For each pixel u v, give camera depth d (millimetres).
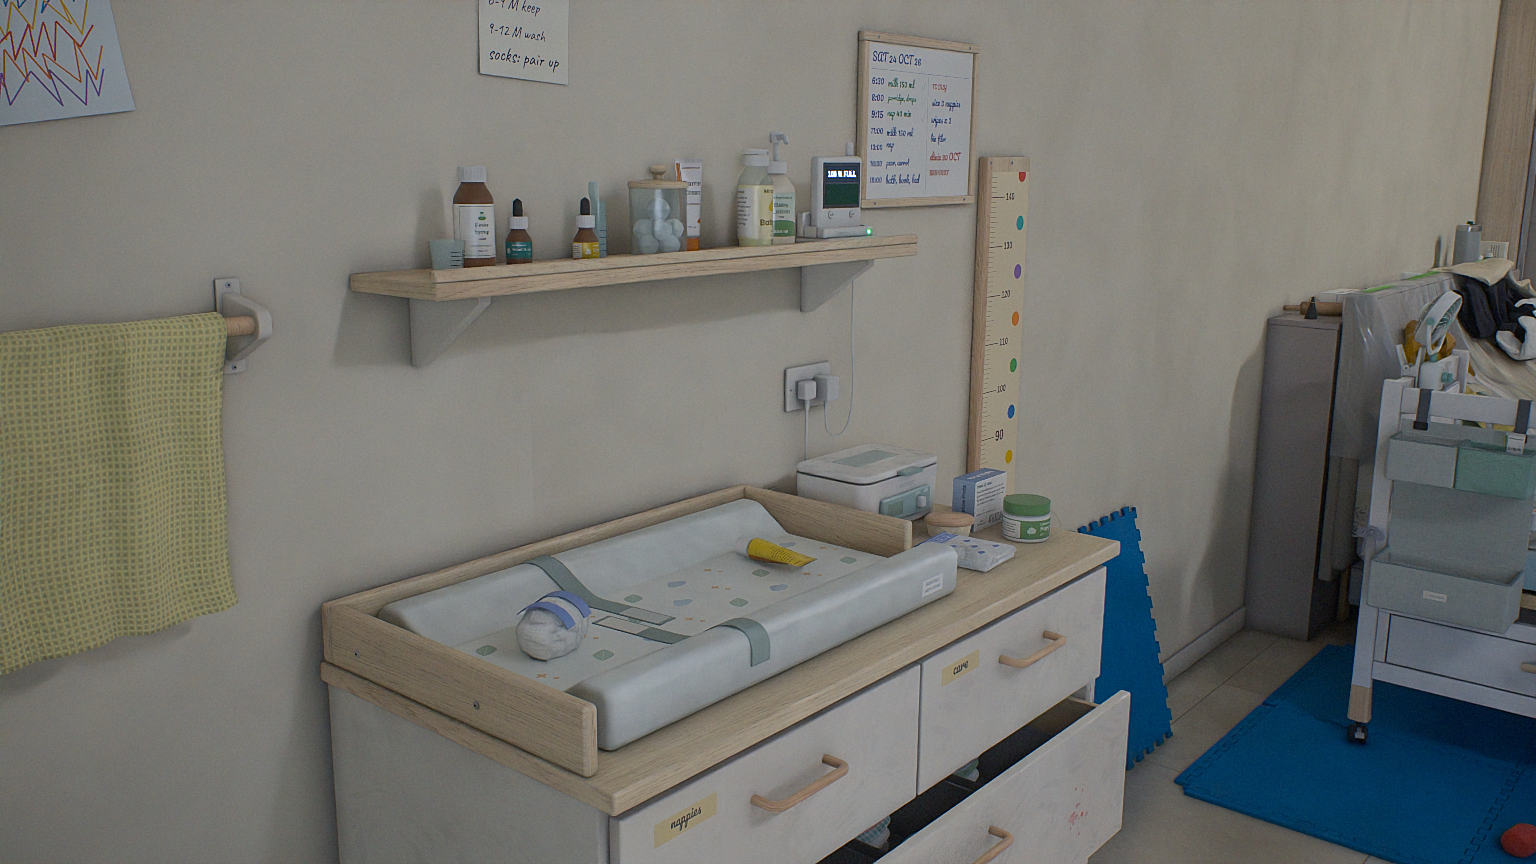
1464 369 3679
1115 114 3025
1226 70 3495
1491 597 2956
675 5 1893
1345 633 4159
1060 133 2835
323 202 1505
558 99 1750
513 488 1783
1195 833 2923
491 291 1496
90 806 1392
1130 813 3009
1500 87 5820
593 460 1892
